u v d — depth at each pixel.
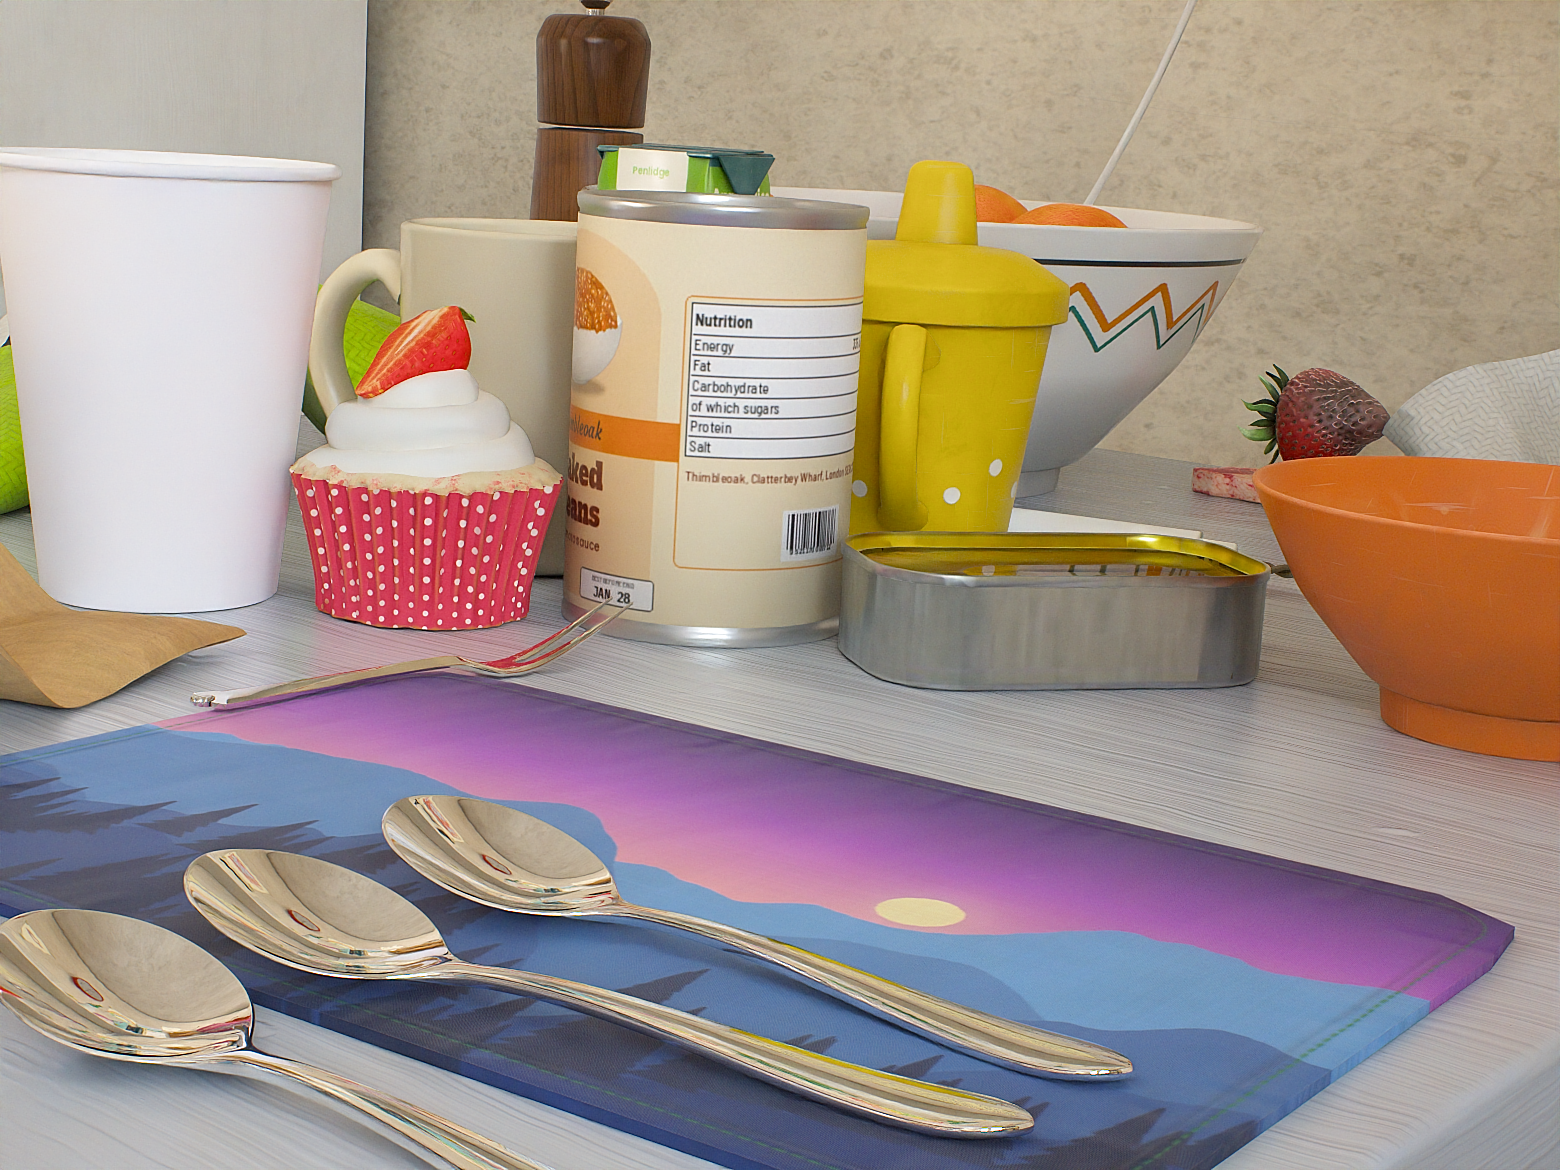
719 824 0.473
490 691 0.566
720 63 1.322
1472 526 0.641
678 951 0.401
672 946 0.404
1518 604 0.534
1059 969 0.403
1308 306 1.128
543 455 0.702
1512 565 0.528
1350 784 0.536
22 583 0.615
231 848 0.442
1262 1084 0.359
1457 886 0.468
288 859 0.401
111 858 0.432
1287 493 0.615
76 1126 0.328
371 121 1.491
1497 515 0.641
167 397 0.622
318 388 0.753
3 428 0.765
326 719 0.534
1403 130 1.091
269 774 0.489
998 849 0.467
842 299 0.635
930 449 0.704
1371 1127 0.352
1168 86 1.160
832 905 0.429
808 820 0.479
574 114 1.040
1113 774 0.534
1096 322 0.846
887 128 1.260
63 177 0.607
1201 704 0.603
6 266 0.631
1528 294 1.065
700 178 0.773
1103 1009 0.386
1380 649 0.566
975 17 1.221
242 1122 0.333
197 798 0.471
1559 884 0.472
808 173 1.294
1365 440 0.926
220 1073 0.348
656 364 0.624
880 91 1.261
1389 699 0.588
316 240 0.645
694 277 0.618
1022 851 0.466
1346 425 0.922
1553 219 1.054
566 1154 0.328
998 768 0.533
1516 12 1.054
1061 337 0.844
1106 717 0.584
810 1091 0.342
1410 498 0.641
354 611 0.638
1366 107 1.100
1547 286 1.059
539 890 0.422
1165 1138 0.338
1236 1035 0.378
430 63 1.455
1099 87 1.182
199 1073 0.348
